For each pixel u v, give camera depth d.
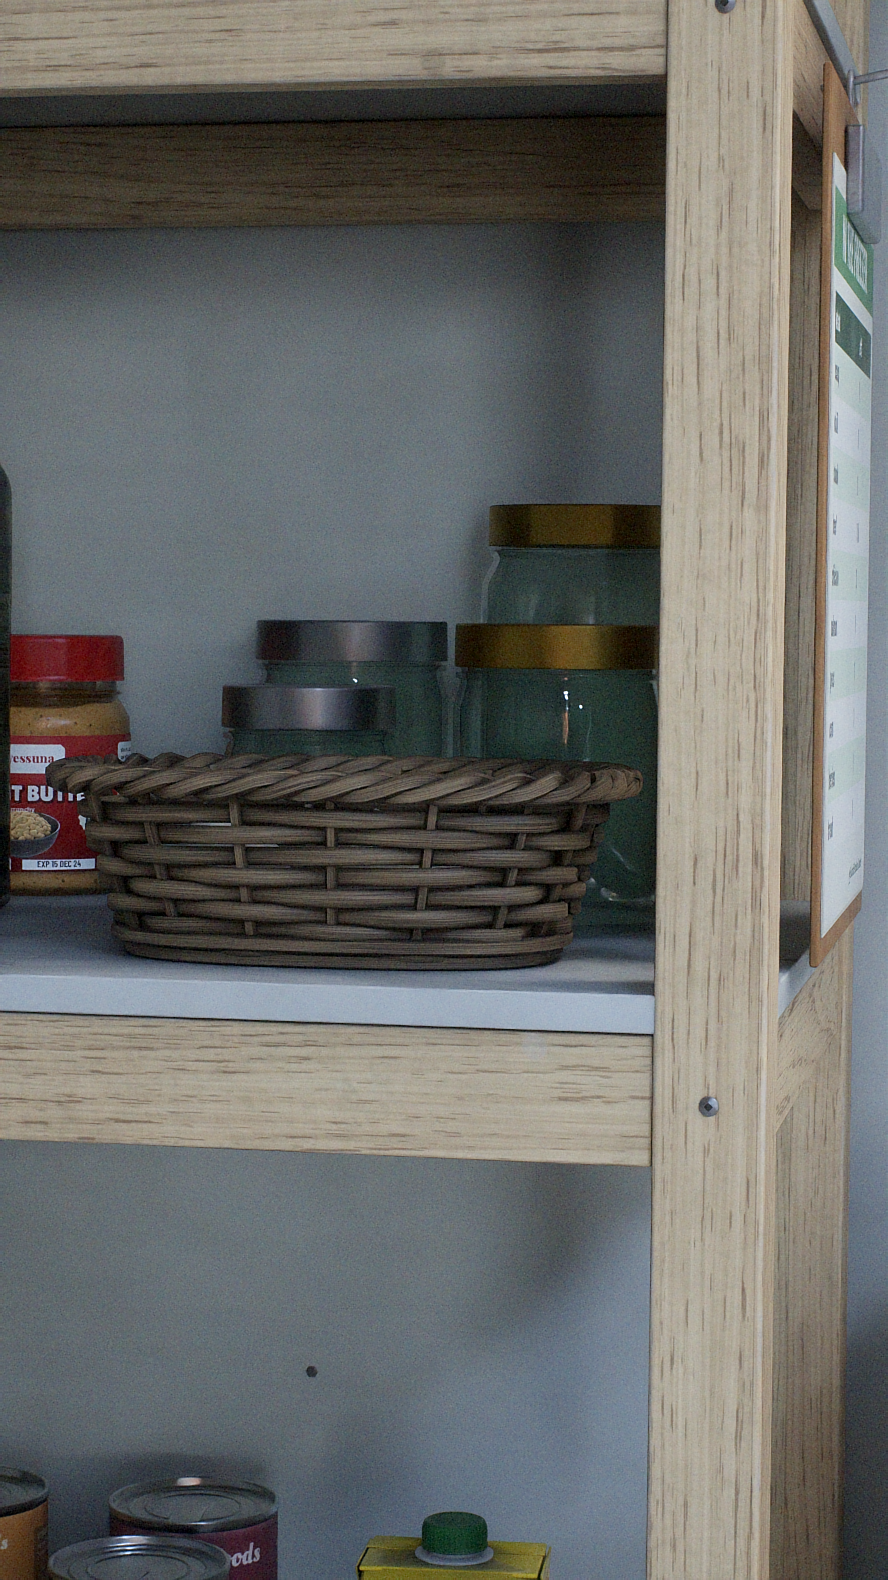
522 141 1.448
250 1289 1.551
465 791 1.113
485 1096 1.086
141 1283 1.561
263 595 1.532
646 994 1.075
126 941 1.169
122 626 1.546
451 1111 1.089
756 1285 1.069
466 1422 1.533
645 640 1.261
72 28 1.095
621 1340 1.517
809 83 1.191
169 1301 1.559
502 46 1.067
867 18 1.425
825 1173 1.432
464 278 1.505
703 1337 1.073
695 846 1.065
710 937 1.066
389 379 1.515
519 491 1.505
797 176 1.302
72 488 1.547
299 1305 1.546
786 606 1.422
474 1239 1.528
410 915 1.128
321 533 1.525
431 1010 1.086
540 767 1.216
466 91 1.379
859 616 1.293
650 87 1.364
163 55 1.089
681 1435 1.076
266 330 1.525
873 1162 1.490
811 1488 1.441
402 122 1.459
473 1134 1.088
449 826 1.124
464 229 1.504
